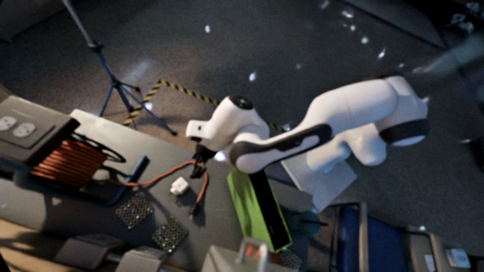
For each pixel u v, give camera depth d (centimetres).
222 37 256.3
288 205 85.5
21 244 43.0
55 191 46.1
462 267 139.7
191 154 83.9
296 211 78.5
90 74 174.4
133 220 65.5
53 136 41.2
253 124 49.2
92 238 44.2
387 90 38.1
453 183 247.9
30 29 178.9
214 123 48.4
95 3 218.3
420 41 472.0
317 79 272.9
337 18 397.8
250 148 41.7
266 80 240.0
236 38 264.2
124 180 71.5
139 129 162.8
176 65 209.3
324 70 289.4
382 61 361.7
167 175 76.8
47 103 151.9
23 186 39.1
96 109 160.5
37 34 178.5
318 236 162.9
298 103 236.7
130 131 81.0
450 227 210.5
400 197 210.8
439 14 592.3
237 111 44.6
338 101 40.6
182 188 71.3
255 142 43.1
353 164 214.4
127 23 218.1
